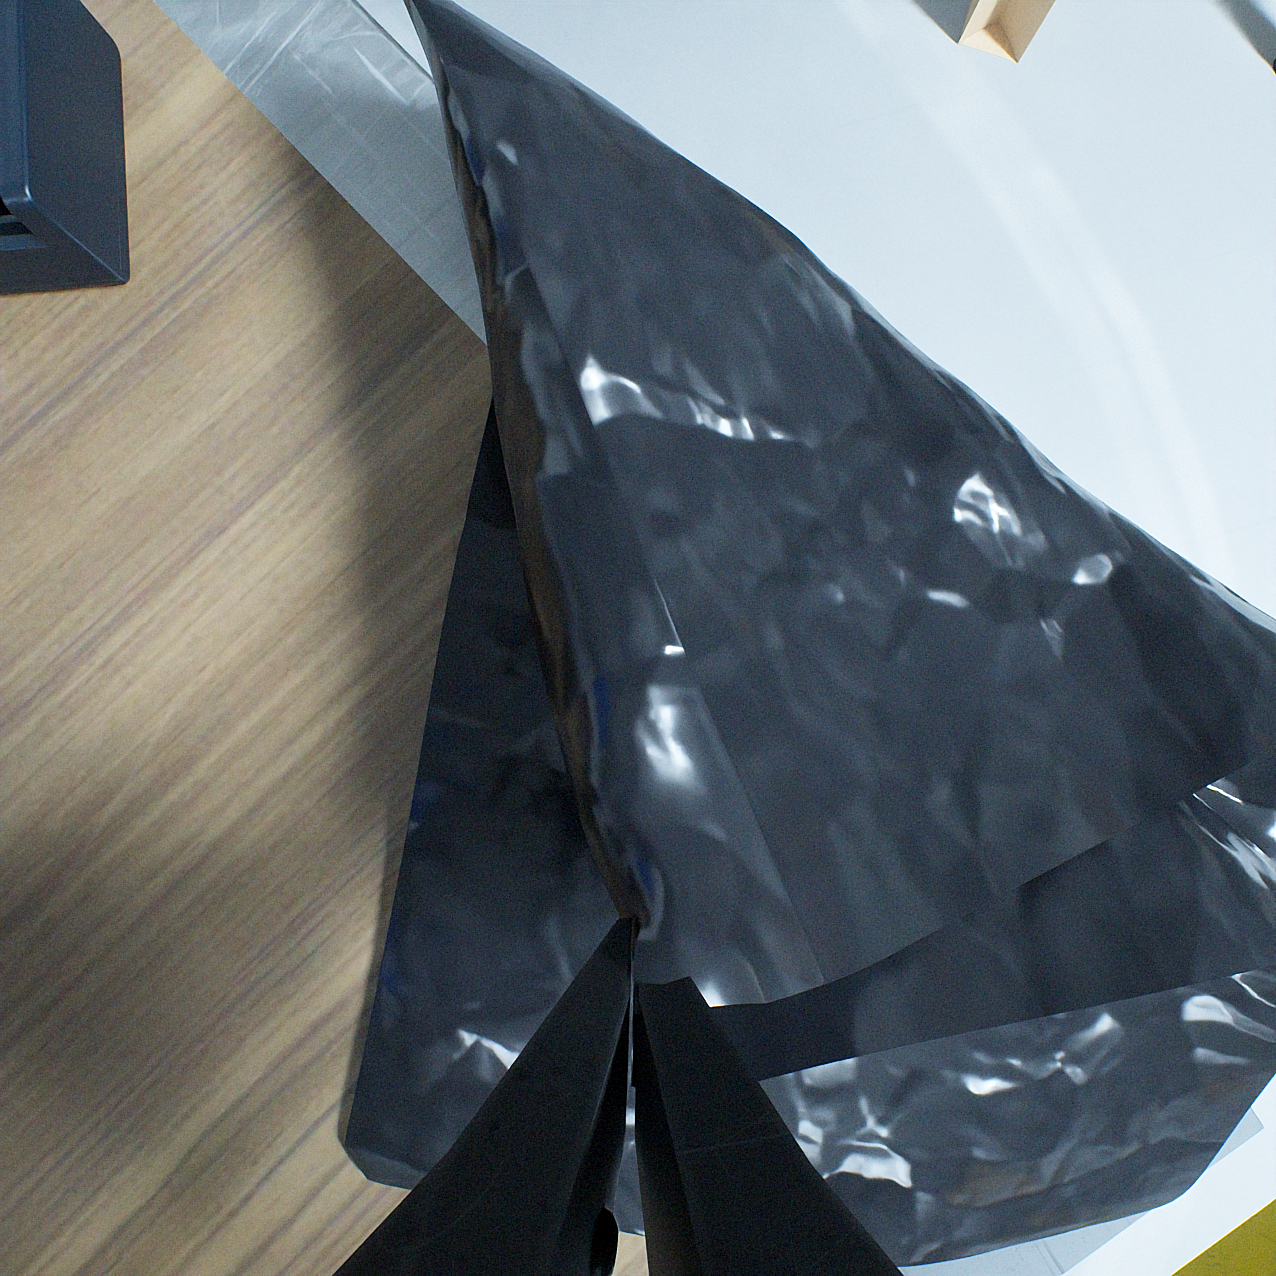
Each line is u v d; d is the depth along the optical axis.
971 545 0.132
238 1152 0.153
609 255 0.124
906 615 0.126
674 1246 0.065
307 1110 0.154
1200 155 1.019
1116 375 0.996
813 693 0.117
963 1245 0.157
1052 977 0.112
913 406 0.138
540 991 0.151
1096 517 0.139
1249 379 0.997
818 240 1.007
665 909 0.091
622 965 0.088
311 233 0.168
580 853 0.153
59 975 0.155
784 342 0.134
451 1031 0.150
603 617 0.109
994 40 1.029
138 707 0.160
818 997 0.107
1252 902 0.123
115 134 0.165
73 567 0.162
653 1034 0.077
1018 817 0.115
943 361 0.996
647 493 0.115
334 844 0.158
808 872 0.102
